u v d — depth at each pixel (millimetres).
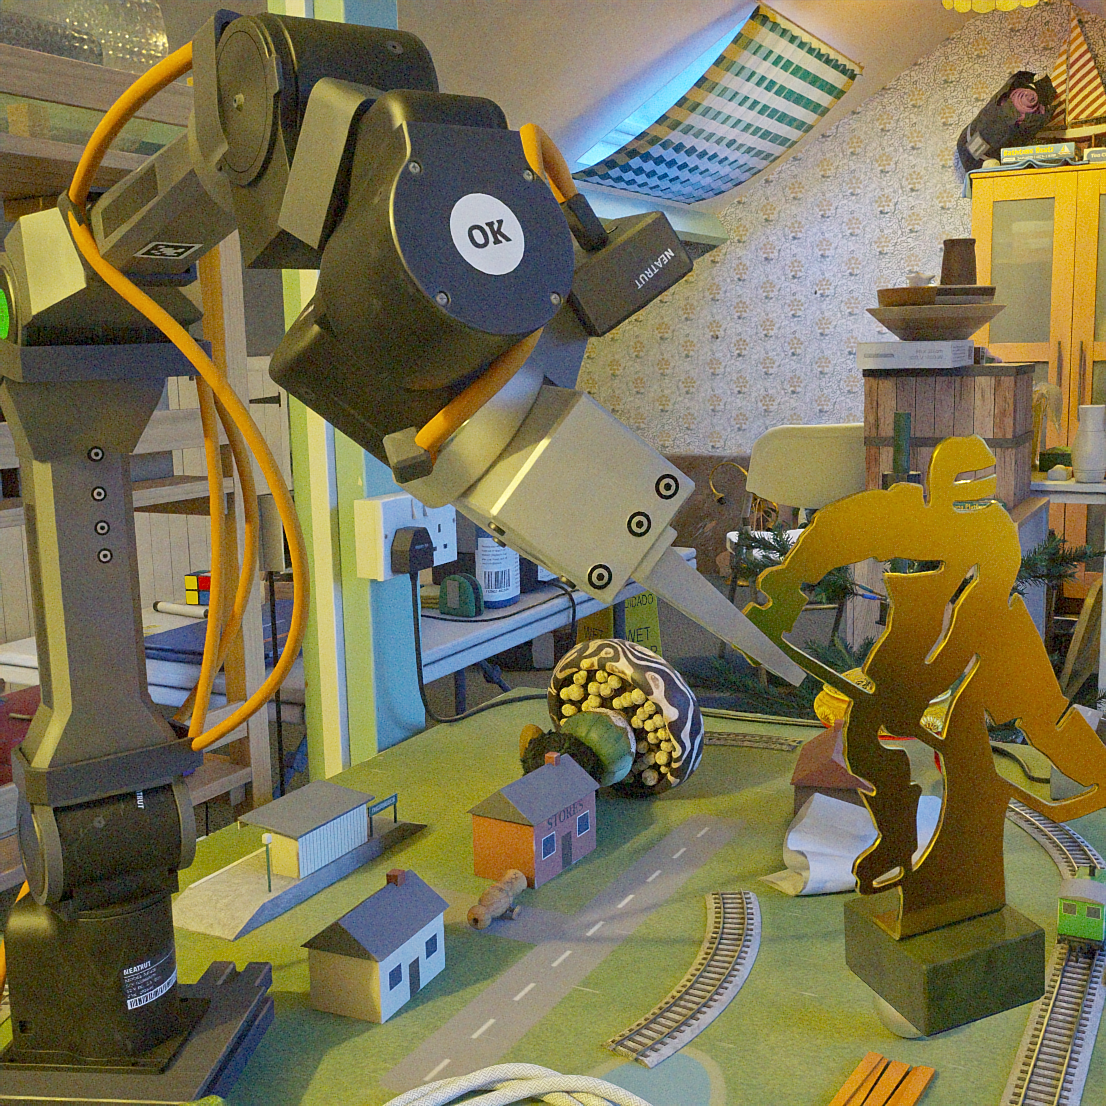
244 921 989
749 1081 776
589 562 402
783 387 6398
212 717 1394
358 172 374
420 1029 843
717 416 6581
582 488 397
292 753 2037
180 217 506
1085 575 5387
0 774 1310
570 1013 859
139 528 4478
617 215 5323
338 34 412
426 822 1211
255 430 584
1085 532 5361
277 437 5081
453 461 414
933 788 1271
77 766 695
